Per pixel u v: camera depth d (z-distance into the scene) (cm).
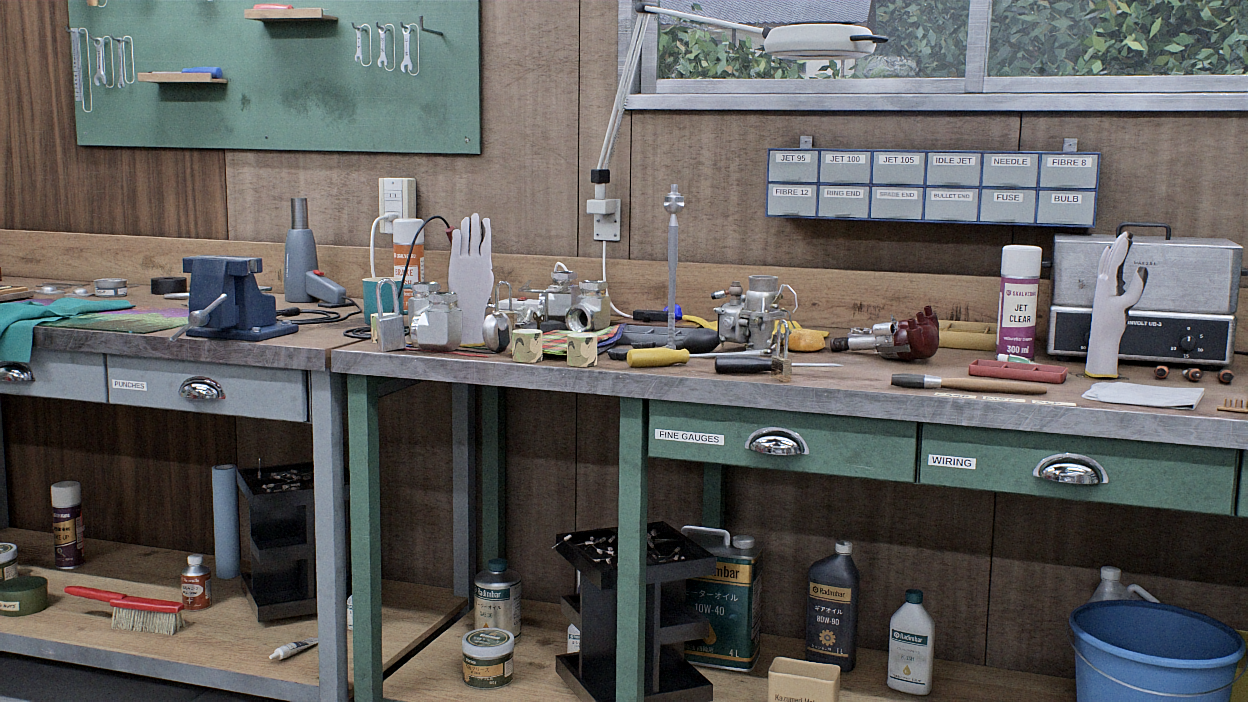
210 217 297.4
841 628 244.4
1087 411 176.3
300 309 258.1
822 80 250.9
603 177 257.0
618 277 263.7
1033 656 249.4
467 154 273.0
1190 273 204.7
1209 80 225.7
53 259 311.9
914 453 187.7
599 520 276.2
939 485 187.3
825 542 259.9
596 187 257.7
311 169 286.4
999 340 215.2
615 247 265.0
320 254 286.7
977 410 181.2
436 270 277.5
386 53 273.9
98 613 271.5
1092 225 220.2
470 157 272.8
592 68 260.6
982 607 251.2
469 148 271.0
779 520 262.4
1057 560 245.0
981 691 238.8
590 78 261.0
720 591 244.4
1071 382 195.8
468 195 274.4
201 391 226.0
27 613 269.9
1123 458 178.1
